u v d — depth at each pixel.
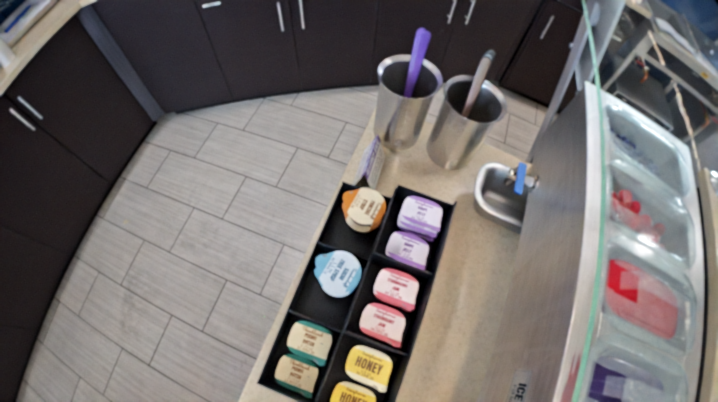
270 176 1.632
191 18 1.122
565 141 0.364
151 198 1.604
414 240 0.429
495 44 1.444
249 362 1.354
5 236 0.981
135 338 1.379
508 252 0.507
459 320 0.474
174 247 1.517
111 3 0.924
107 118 1.318
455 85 0.452
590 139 0.305
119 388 1.305
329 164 1.651
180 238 1.532
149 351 1.362
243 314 1.418
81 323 1.396
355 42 1.409
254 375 0.452
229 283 1.461
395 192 0.455
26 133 0.925
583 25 0.497
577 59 0.555
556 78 1.495
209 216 1.566
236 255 1.503
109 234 1.544
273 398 0.442
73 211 1.332
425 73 0.466
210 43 1.277
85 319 1.402
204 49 1.302
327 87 1.798
